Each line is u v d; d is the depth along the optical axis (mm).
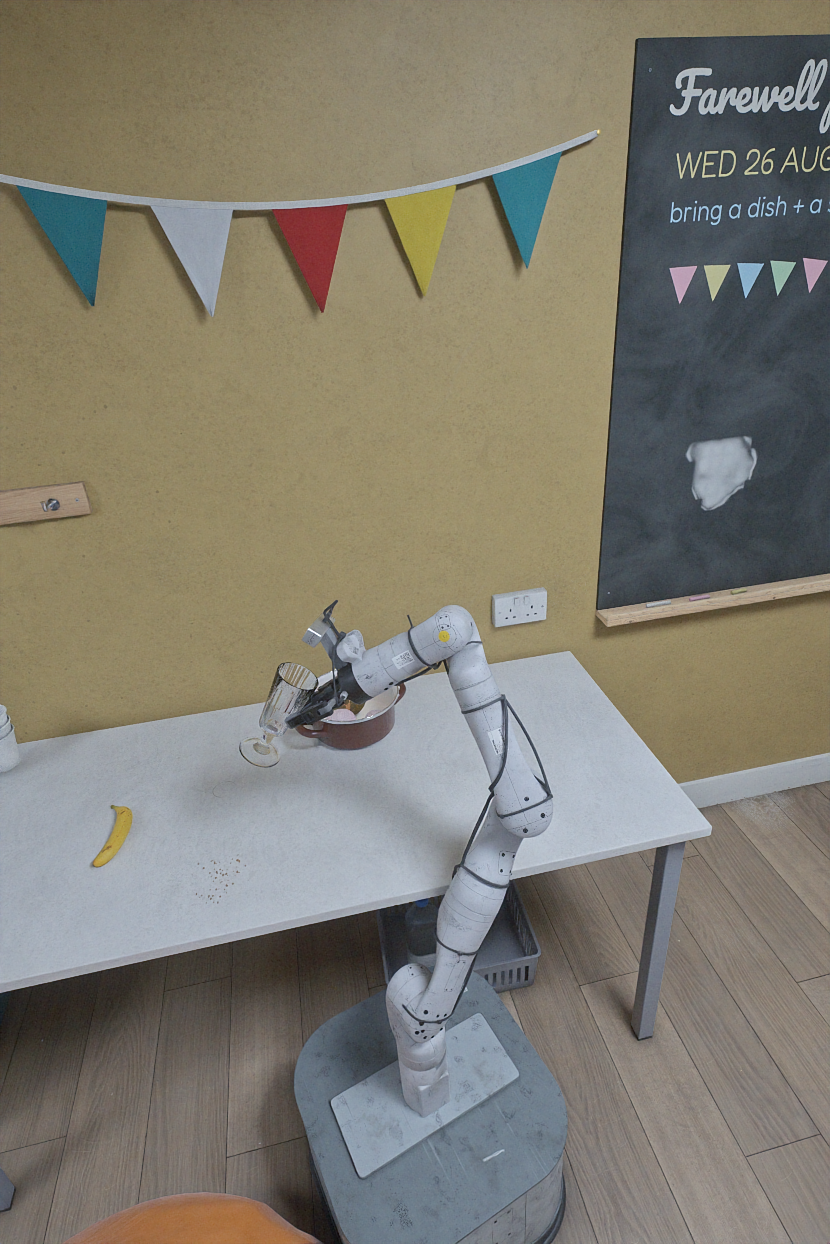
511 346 1546
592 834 1341
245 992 1883
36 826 1452
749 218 1518
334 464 1583
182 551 1600
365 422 1554
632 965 1885
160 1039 1783
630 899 2073
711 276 1558
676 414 1695
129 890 1288
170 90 1218
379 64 1264
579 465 1714
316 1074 1398
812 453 1829
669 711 2163
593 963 1897
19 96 1179
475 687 1080
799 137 1464
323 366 1481
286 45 1223
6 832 1442
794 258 1580
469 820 1393
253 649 1755
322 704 1107
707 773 2332
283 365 1463
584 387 1625
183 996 1884
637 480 1755
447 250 1429
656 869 1455
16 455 1433
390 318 1466
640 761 1519
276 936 2033
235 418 1492
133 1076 1705
